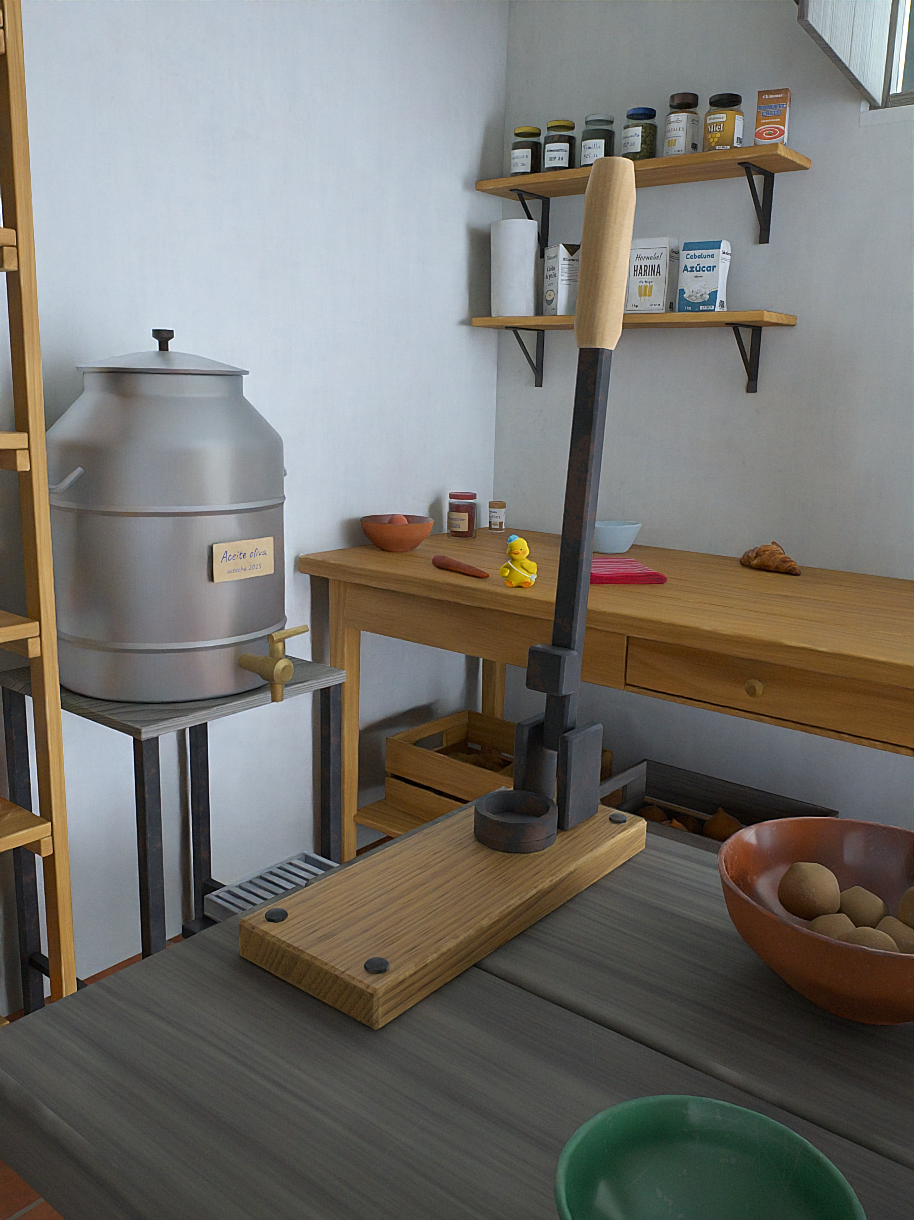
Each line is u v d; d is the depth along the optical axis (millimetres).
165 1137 412
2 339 1699
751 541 2372
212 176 1969
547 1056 467
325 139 2173
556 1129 421
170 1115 424
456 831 648
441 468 2632
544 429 2684
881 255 2108
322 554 2279
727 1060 467
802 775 2377
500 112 2606
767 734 2416
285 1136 414
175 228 1922
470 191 2560
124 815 2028
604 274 613
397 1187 389
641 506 2538
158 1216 376
